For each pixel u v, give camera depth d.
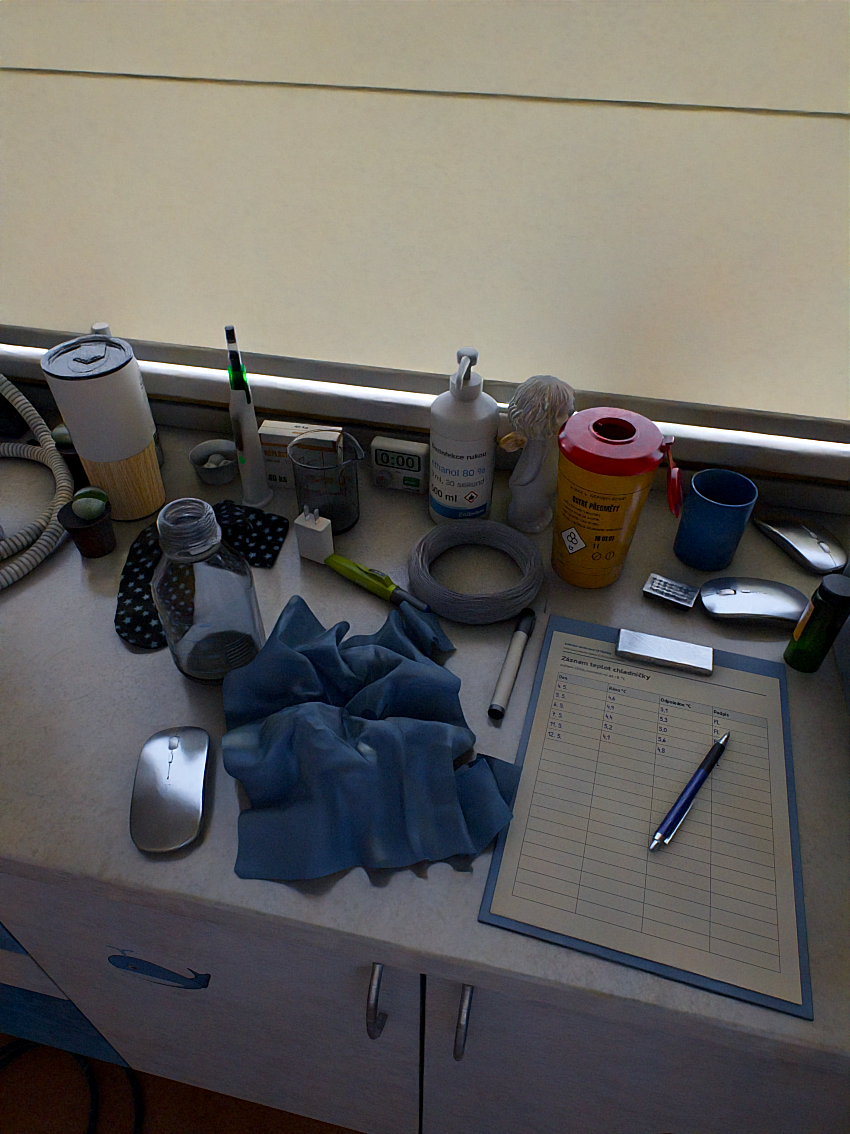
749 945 0.519
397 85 0.684
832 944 0.524
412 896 0.546
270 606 0.763
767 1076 0.586
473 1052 0.707
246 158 0.755
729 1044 0.504
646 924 0.528
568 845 0.571
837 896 0.549
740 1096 0.629
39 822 0.586
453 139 0.703
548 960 0.514
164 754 0.606
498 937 0.525
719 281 0.735
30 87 0.754
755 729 0.652
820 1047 0.478
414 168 0.727
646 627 0.746
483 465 0.796
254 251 0.818
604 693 0.679
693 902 0.540
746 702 0.673
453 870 0.560
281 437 0.862
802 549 0.806
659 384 0.819
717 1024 0.488
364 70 0.682
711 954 0.514
